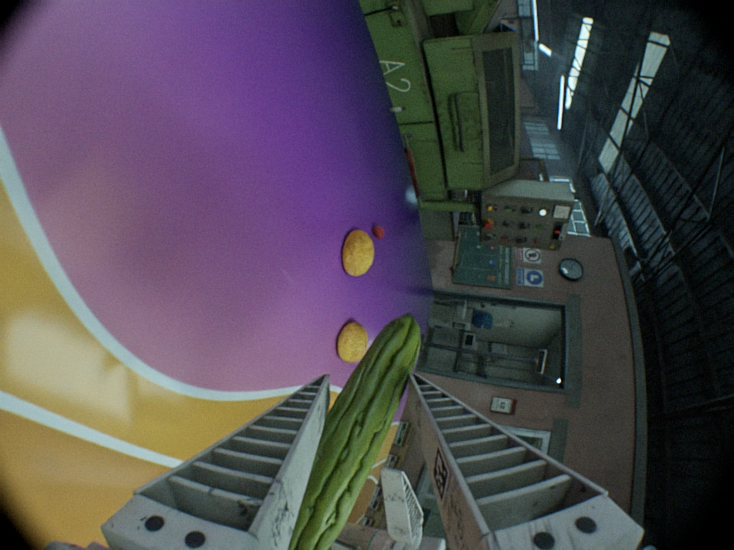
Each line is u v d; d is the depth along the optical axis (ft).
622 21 11.770
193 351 0.655
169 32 0.415
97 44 0.281
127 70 0.365
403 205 2.188
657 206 11.493
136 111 0.421
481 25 1.982
